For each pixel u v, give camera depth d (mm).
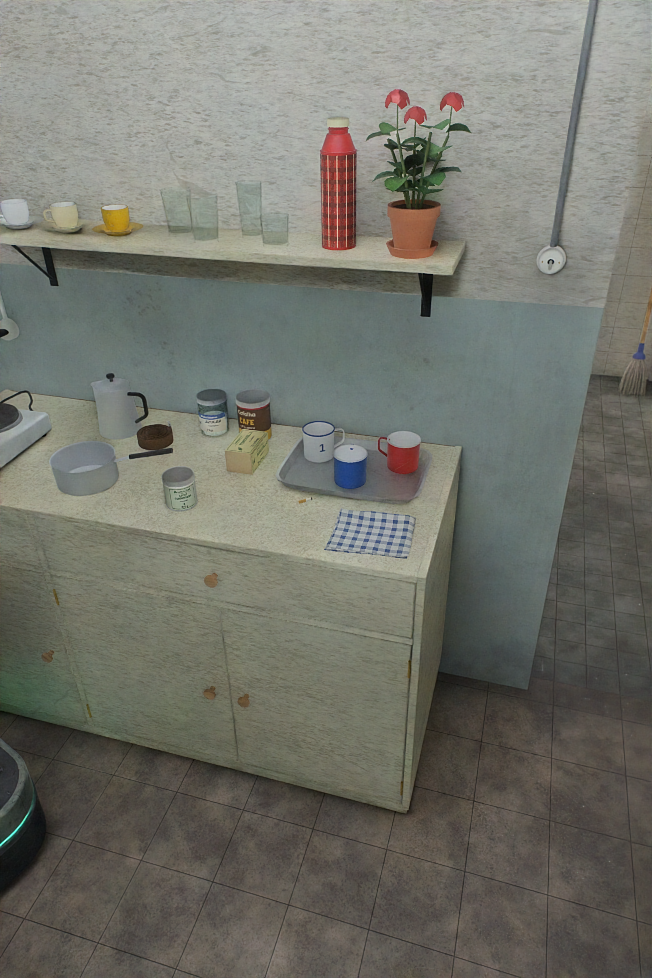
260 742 1885
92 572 1716
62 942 1684
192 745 1983
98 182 1793
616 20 1336
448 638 2265
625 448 3570
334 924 1702
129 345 2023
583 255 1559
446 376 1797
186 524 1601
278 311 1835
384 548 1504
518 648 2203
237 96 1592
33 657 1977
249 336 1897
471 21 1398
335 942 1670
